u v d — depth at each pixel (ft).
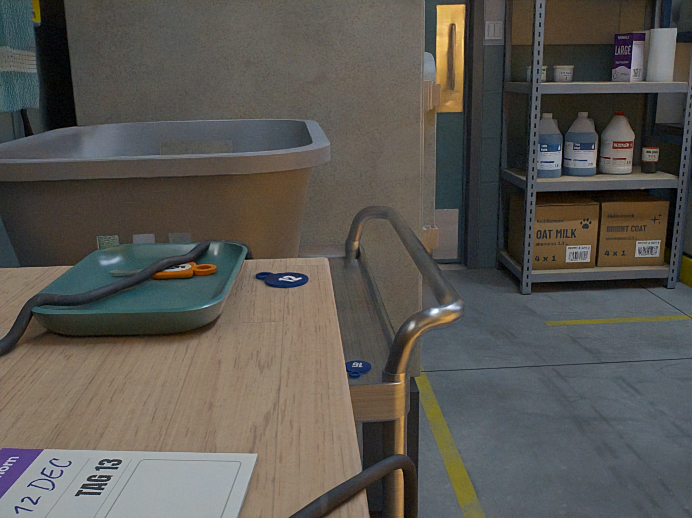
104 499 0.749
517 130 11.434
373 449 5.047
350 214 4.609
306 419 0.932
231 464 0.814
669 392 7.319
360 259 3.769
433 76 4.695
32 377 1.073
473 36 10.987
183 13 4.212
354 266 3.701
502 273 11.686
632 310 9.807
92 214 2.139
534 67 9.688
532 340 8.802
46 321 1.209
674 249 10.541
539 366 8.032
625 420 6.761
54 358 1.144
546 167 10.379
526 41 11.071
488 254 11.959
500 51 11.085
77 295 1.329
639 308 9.882
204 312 1.223
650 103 11.467
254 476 0.802
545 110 11.379
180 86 4.322
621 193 11.234
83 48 4.224
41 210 2.125
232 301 1.416
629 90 9.870
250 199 2.181
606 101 11.410
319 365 1.102
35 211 2.130
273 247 2.314
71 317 1.196
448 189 11.951
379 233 4.656
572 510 5.399
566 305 10.066
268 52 4.306
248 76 4.335
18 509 0.732
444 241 12.183
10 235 2.259
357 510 0.736
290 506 0.745
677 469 5.910
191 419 0.936
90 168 2.022
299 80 4.363
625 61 10.301
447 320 2.156
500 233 11.853
